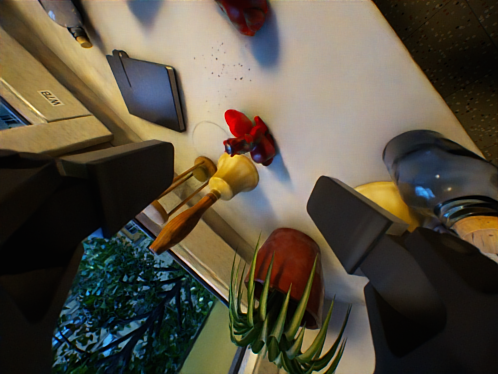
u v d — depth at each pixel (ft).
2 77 0.781
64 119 0.858
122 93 0.849
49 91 0.872
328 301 1.136
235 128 0.509
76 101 0.931
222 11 0.441
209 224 1.139
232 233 1.216
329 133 0.501
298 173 0.643
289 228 0.857
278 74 0.477
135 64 0.681
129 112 0.922
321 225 0.206
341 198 0.179
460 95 1.909
